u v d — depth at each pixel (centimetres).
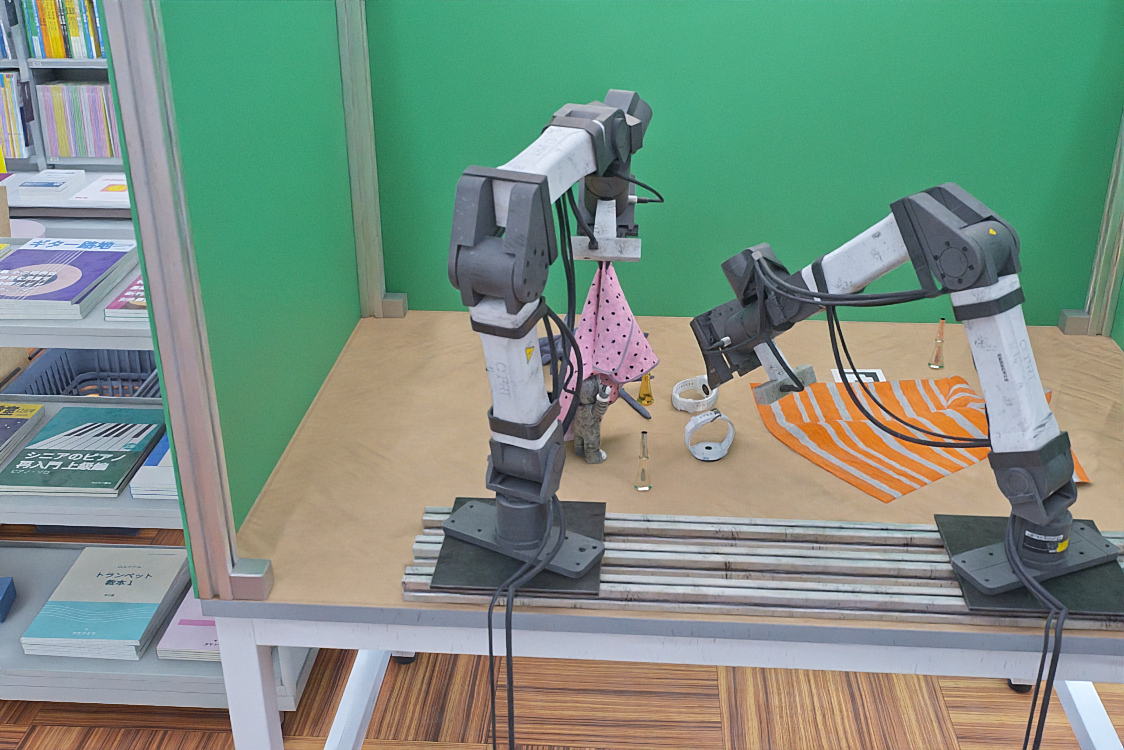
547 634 143.0
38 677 225.0
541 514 143.7
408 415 185.6
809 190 208.1
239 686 150.0
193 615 236.6
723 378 170.1
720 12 196.5
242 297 155.6
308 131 183.4
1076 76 196.7
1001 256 135.3
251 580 141.8
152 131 118.9
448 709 239.7
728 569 146.1
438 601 142.4
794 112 202.6
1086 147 201.5
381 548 152.9
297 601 142.9
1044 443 136.7
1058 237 208.4
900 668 141.3
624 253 148.9
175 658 229.2
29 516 209.5
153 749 230.0
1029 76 197.3
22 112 440.9
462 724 235.8
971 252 132.6
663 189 210.0
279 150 169.3
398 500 163.3
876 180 206.5
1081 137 200.8
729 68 200.3
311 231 186.5
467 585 139.5
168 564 249.3
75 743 231.6
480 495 164.3
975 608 135.3
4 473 217.3
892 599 137.7
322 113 190.8
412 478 168.5
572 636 142.9
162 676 223.0
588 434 169.5
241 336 155.6
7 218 300.7
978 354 138.2
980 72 197.6
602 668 250.8
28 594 248.1
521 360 132.5
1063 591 137.9
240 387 155.8
